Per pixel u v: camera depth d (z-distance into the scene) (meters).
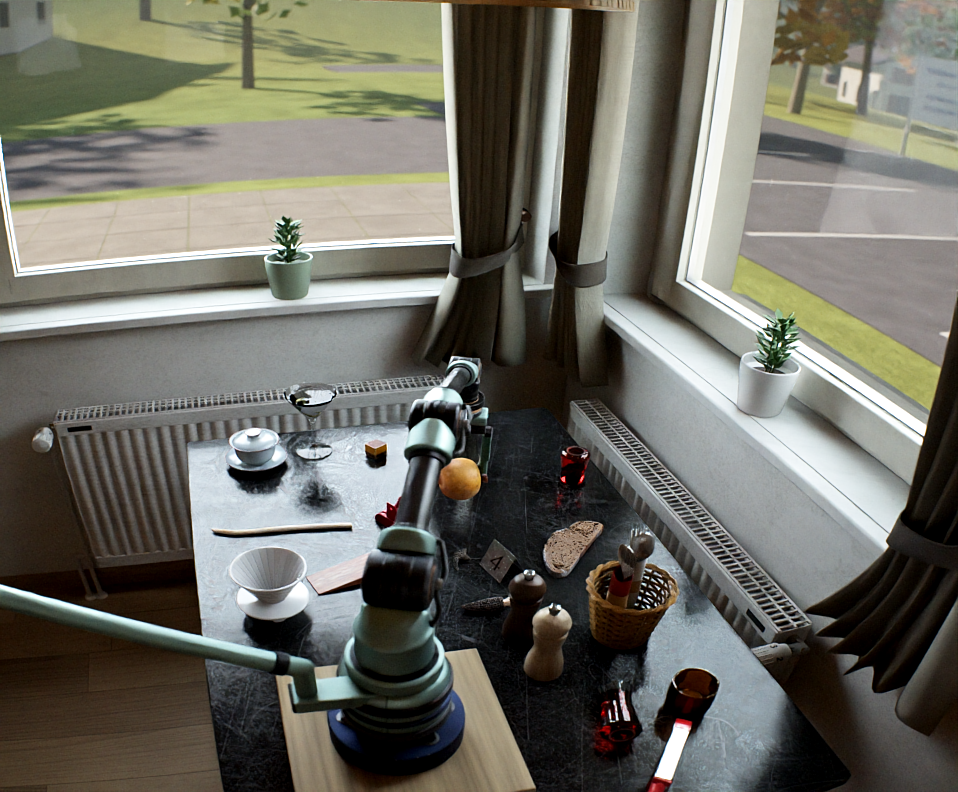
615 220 1.988
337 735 0.994
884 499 1.278
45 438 1.826
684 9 1.702
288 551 1.276
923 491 0.977
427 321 2.078
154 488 2.062
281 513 1.535
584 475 1.702
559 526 1.538
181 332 1.945
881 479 1.335
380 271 2.151
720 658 1.224
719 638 1.267
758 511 1.539
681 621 1.304
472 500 1.604
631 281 2.104
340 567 1.383
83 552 2.147
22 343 1.833
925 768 1.110
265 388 2.101
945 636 0.974
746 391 1.511
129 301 1.947
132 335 1.911
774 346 1.506
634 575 1.218
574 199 1.861
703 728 1.092
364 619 0.917
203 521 1.496
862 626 1.126
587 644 1.252
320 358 2.097
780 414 1.540
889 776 1.192
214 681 1.137
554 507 1.593
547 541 1.469
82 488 1.994
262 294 2.007
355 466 1.697
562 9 1.763
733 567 1.517
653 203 1.988
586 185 1.771
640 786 0.997
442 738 1.000
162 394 2.025
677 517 1.640
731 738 1.073
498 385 2.299
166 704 1.907
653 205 1.991
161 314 1.872
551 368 2.315
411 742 0.991
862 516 1.232
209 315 1.901
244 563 1.257
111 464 1.983
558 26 1.801
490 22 1.620
